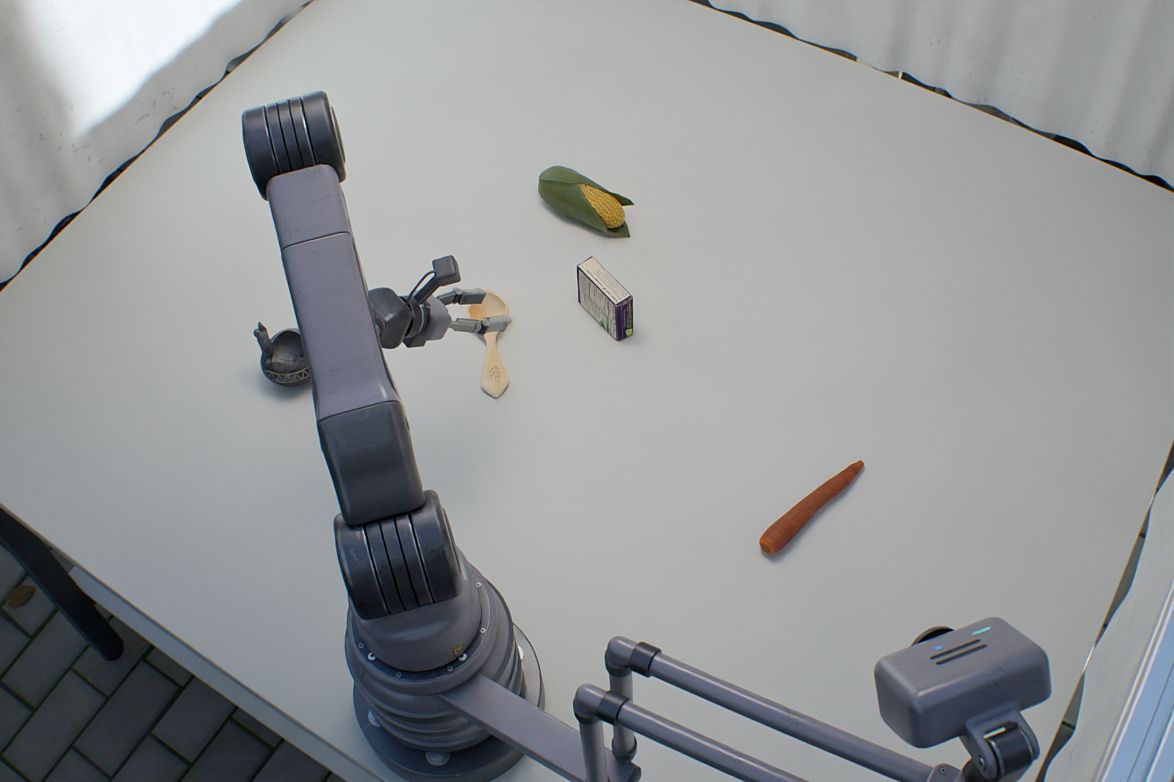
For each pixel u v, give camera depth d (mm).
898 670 708
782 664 1357
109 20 1700
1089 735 1125
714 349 1612
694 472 1506
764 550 1424
